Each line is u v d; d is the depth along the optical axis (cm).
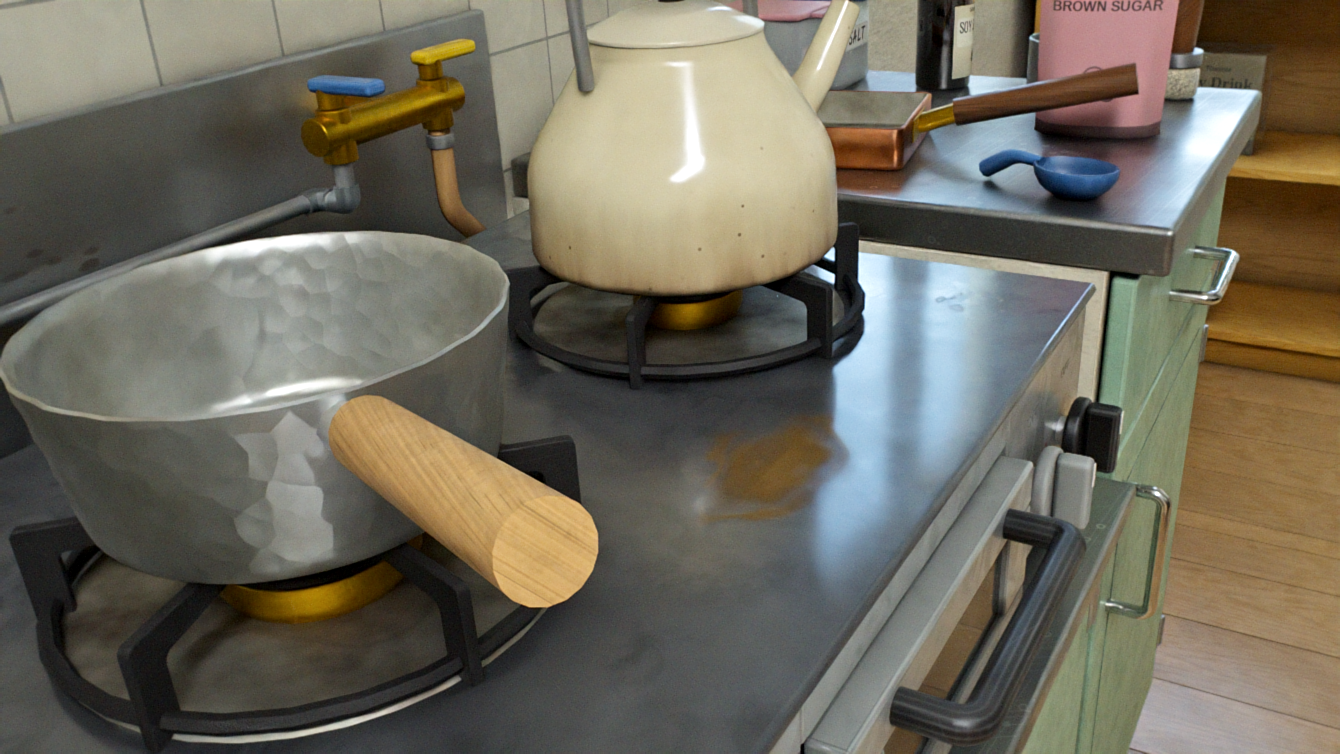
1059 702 86.9
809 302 68.7
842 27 76.8
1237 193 263.1
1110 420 74.6
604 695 43.9
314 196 85.9
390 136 94.1
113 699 43.4
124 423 38.9
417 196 97.9
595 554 26.3
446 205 94.2
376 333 56.8
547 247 69.9
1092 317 86.7
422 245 54.5
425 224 99.3
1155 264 82.8
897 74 132.5
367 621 48.6
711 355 70.3
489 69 102.8
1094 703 104.8
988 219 87.7
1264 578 183.1
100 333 51.0
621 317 76.6
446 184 93.3
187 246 77.6
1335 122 247.9
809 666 44.7
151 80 76.6
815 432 61.3
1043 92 96.7
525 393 67.5
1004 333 71.2
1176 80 113.2
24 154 69.1
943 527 57.3
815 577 49.8
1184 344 114.8
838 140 98.3
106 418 38.9
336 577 47.7
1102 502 85.6
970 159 99.9
